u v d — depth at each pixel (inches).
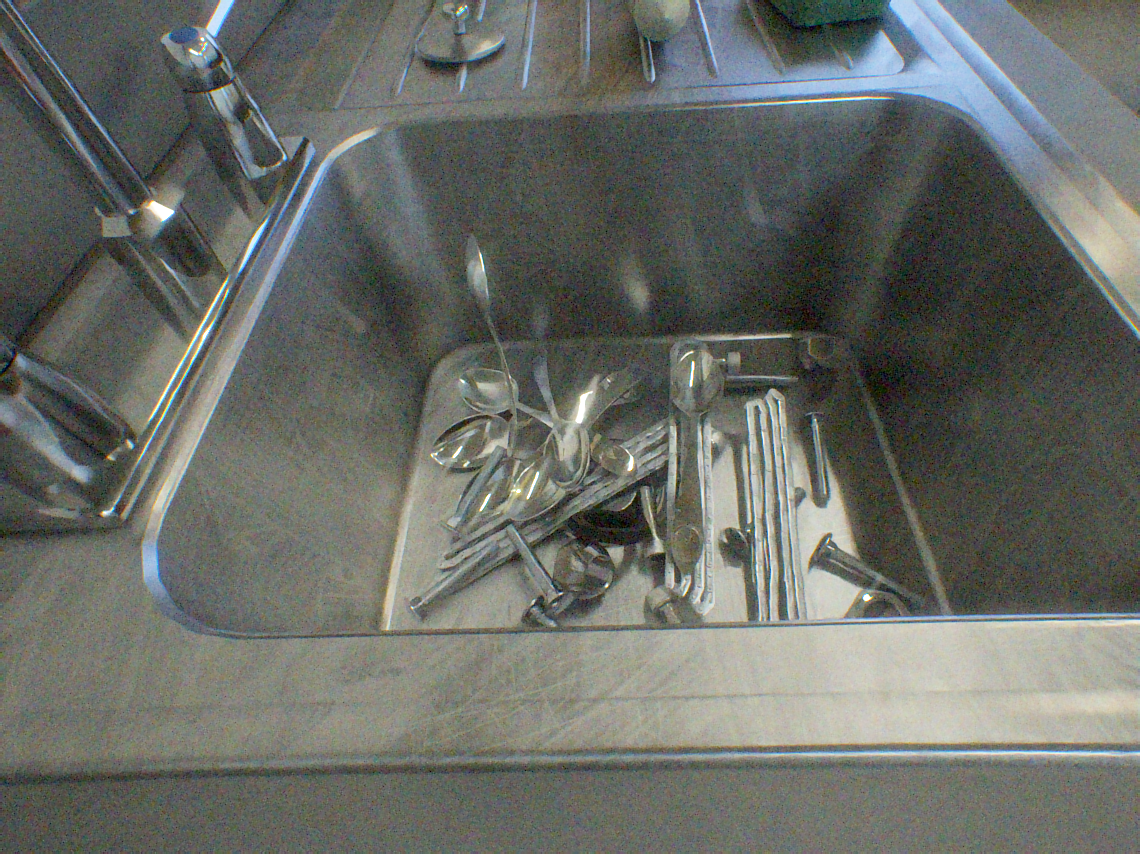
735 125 15.37
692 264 18.53
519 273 18.76
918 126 14.94
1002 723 6.39
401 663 7.16
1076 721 6.38
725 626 7.27
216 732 6.76
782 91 15.10
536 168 16.21
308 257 13.17
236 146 12.56
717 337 20.56
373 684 7.03
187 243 10.40
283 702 6.97
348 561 13.94
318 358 13.29
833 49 16.89
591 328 20.44
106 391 9.45
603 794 6.33
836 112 15.13
